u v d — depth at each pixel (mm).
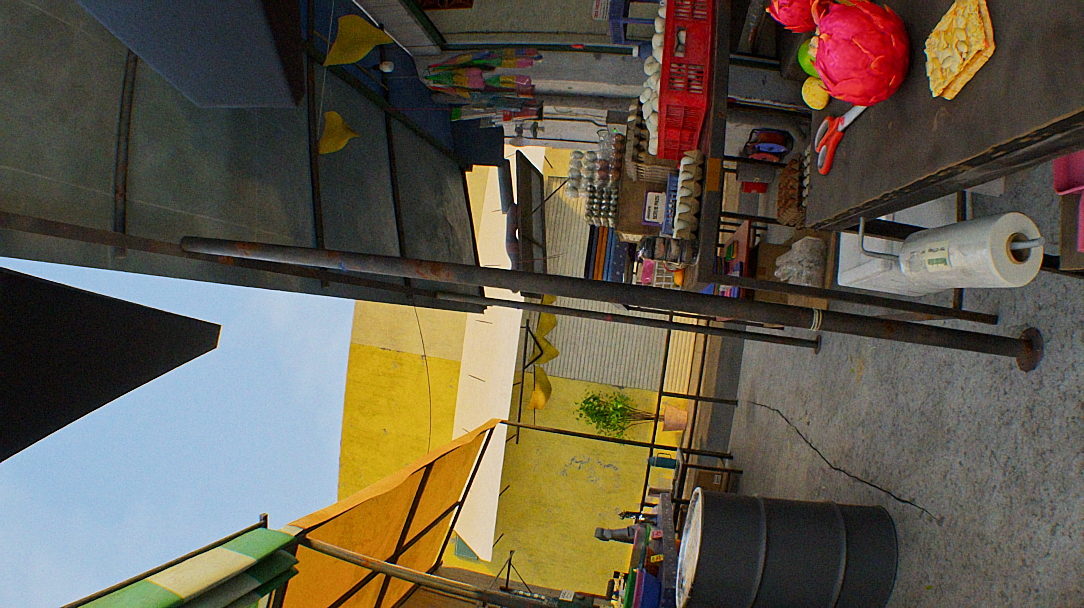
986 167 304
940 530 1262
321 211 2275
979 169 312
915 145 391
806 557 1533
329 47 2491
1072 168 591
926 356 1570
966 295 1348
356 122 2674
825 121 642
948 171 340
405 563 4275
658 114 1535
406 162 3222
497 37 3674
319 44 2413
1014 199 1105
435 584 2022
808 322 1094
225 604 1268
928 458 1438
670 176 2077
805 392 2959
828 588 1493
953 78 298
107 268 1179
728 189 8081
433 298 3358
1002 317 1142
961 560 1110
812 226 730
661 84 1427
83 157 1081
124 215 1228
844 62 395
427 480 3859
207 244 1376
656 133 1769
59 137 986
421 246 3229
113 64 1181
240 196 1718
